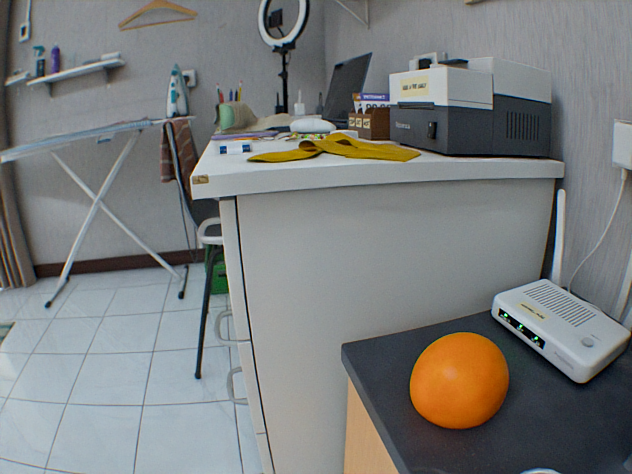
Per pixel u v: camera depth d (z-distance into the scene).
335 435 0.556
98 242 1.862
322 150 0.501
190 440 0.856
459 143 0.450
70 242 1.815
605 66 0.370
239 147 0.523
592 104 0.421
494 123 0.453
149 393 1.025
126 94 1.655
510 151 0.474
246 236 0.412
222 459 0.802
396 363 0.380
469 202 0.467
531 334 0.365
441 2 0.763
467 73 0.421
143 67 1.632
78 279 1.811
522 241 0.516
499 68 0.429
